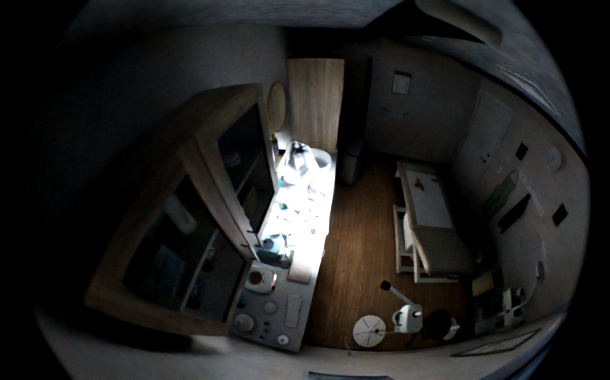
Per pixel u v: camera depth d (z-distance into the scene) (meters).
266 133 0.735
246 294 1.197
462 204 2.668
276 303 1.154
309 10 0.525
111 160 0.328
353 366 0.725
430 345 1.324
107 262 0.161
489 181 1.893
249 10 0.421
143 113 0.404
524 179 1.064
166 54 0.388
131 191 0.236
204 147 0.388
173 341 0.369
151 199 0.260
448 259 1.241
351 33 2.050
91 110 0.211
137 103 0.366
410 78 2.336
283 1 0.355
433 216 1.788
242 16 0.507
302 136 2.146
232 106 0.459
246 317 0.995
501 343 0.352
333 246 2.389
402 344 1.433
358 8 0.413
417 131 3.070
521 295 0.702
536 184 0.833
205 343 0.532
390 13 0.303
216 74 0.698
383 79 2.537
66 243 0.152
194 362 0.296
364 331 1.598
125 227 0.204
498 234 1.554
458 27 0.145
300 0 0.353
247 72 0.952
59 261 0.139
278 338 0.969
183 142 0.325
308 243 1.462
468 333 1.235
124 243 0.201
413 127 3.039
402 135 3.256
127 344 0.172
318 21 0.926
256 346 0.886
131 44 0.234
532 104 0.413
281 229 1.559
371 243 2.373
